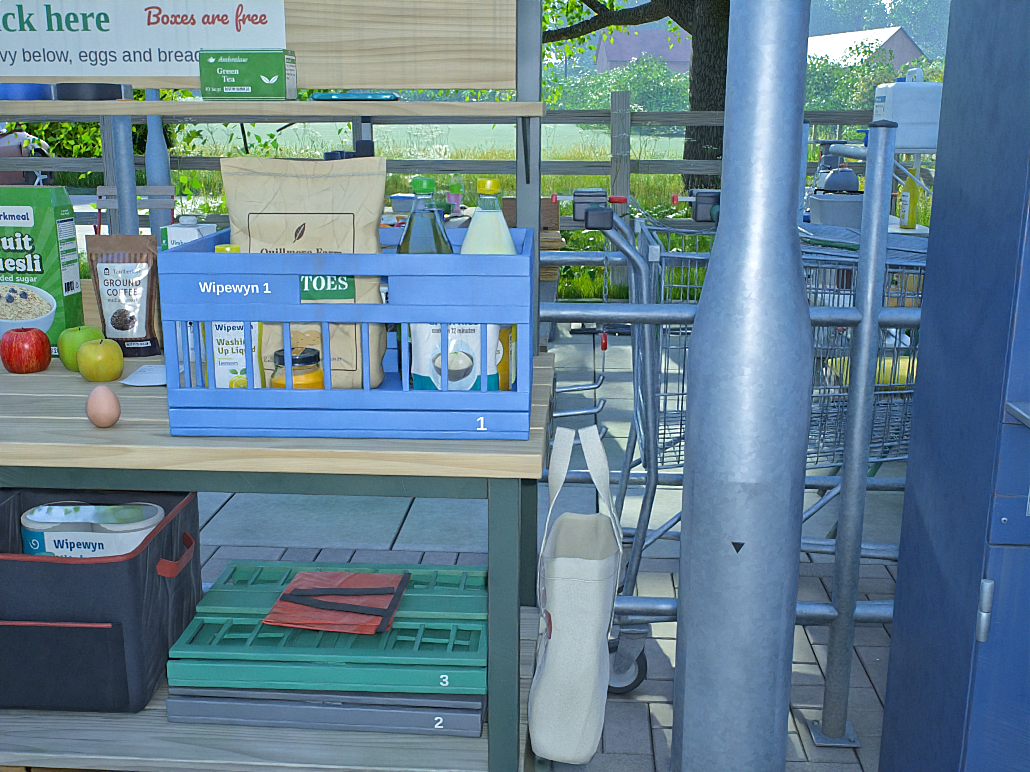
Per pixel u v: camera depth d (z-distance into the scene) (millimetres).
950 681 1405
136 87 1831
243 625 1754
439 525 3383
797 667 2523
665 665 2530
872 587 2949
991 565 1288
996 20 1290
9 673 1605
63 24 1814
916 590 1555
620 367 5494
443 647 1684
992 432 1278
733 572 1339
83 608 1590
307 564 1865
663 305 2054
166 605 1716
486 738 1574
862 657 2571
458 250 1668
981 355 1318
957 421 1398
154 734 1582
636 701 2379
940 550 1454
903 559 1620
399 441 1400
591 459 1475
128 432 1436
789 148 1251
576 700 1441
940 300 1474
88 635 1584
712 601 1360
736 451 1306
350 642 1621
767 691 1381
